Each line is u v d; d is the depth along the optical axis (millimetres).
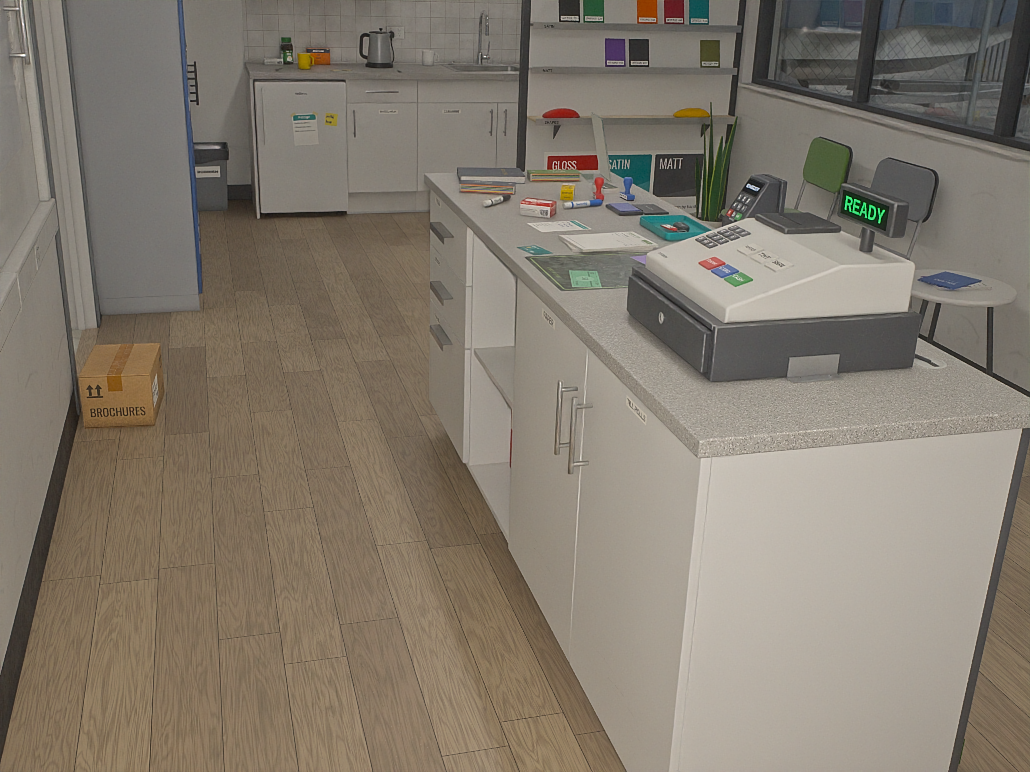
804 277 1921
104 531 3212
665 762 1968
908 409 1842
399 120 6979
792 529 1832
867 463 1825
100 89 4721
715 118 6207
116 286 5032
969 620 2019
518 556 2873
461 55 7502
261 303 5310
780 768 2024
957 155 4549
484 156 7209
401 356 4680
